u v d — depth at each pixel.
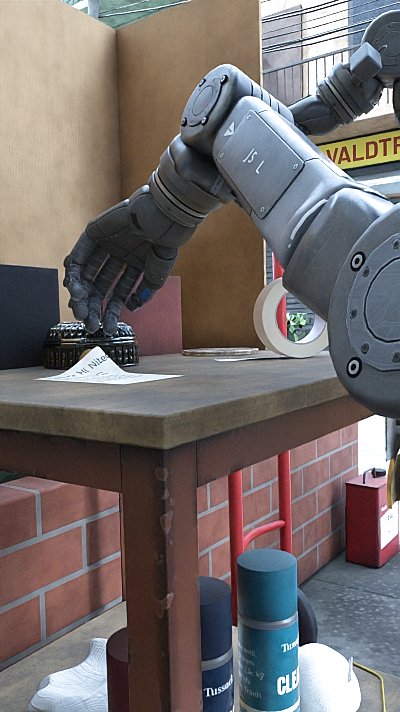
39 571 0.982
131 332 0.658
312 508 1.823
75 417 0.343
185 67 0.951
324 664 0.747
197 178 0.498
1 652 0.925
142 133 1.007
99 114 0.997
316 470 1.843
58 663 0.856
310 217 0.333
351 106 0.687
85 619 1.067
